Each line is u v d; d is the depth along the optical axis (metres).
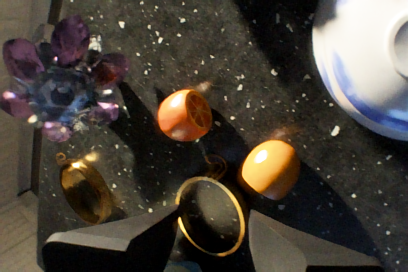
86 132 0.296
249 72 0.202
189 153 0.244
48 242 0.098
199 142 0.237
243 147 0.220
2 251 1.739
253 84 0.203
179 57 0.223
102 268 0.100
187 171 0.250
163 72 0.234
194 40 0.214
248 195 0.230
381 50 0.098
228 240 0.252
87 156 0.307
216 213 0.249
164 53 0.228
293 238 0.119
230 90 0.212
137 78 0.247
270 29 0.187
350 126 0.181
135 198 0.290
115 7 0.237
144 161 0.270
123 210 0.304
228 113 0.218
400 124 0.110
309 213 0.210
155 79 0.239
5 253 1.738
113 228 0.114
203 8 0.203
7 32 1.383
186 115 0.199
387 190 0.180
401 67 0.093
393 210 0.181
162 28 0.223
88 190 0.323
